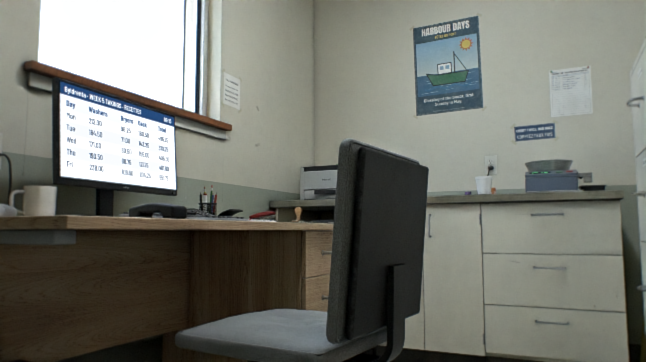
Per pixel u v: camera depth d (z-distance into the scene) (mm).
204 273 1960
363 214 1033
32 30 1660
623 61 2777
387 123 3342
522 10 3030
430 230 2559
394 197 1167
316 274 1848
